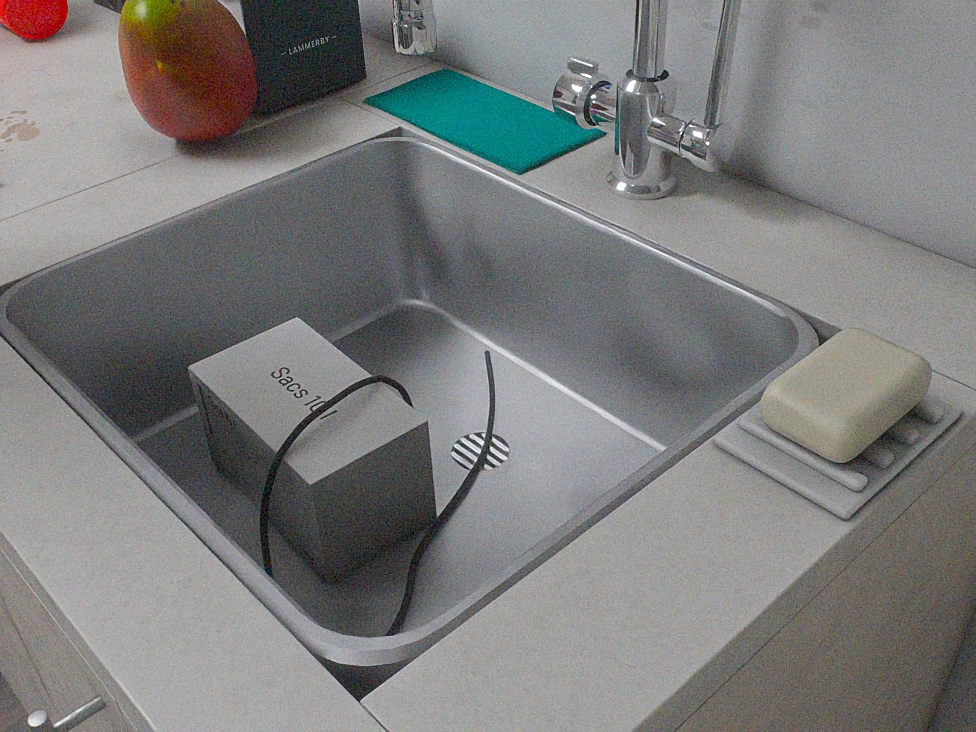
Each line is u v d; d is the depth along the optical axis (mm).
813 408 505
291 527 693
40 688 1034
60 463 550
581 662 439
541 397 830
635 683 429
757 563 478
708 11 736
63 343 730
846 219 723
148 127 885
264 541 654
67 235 743
